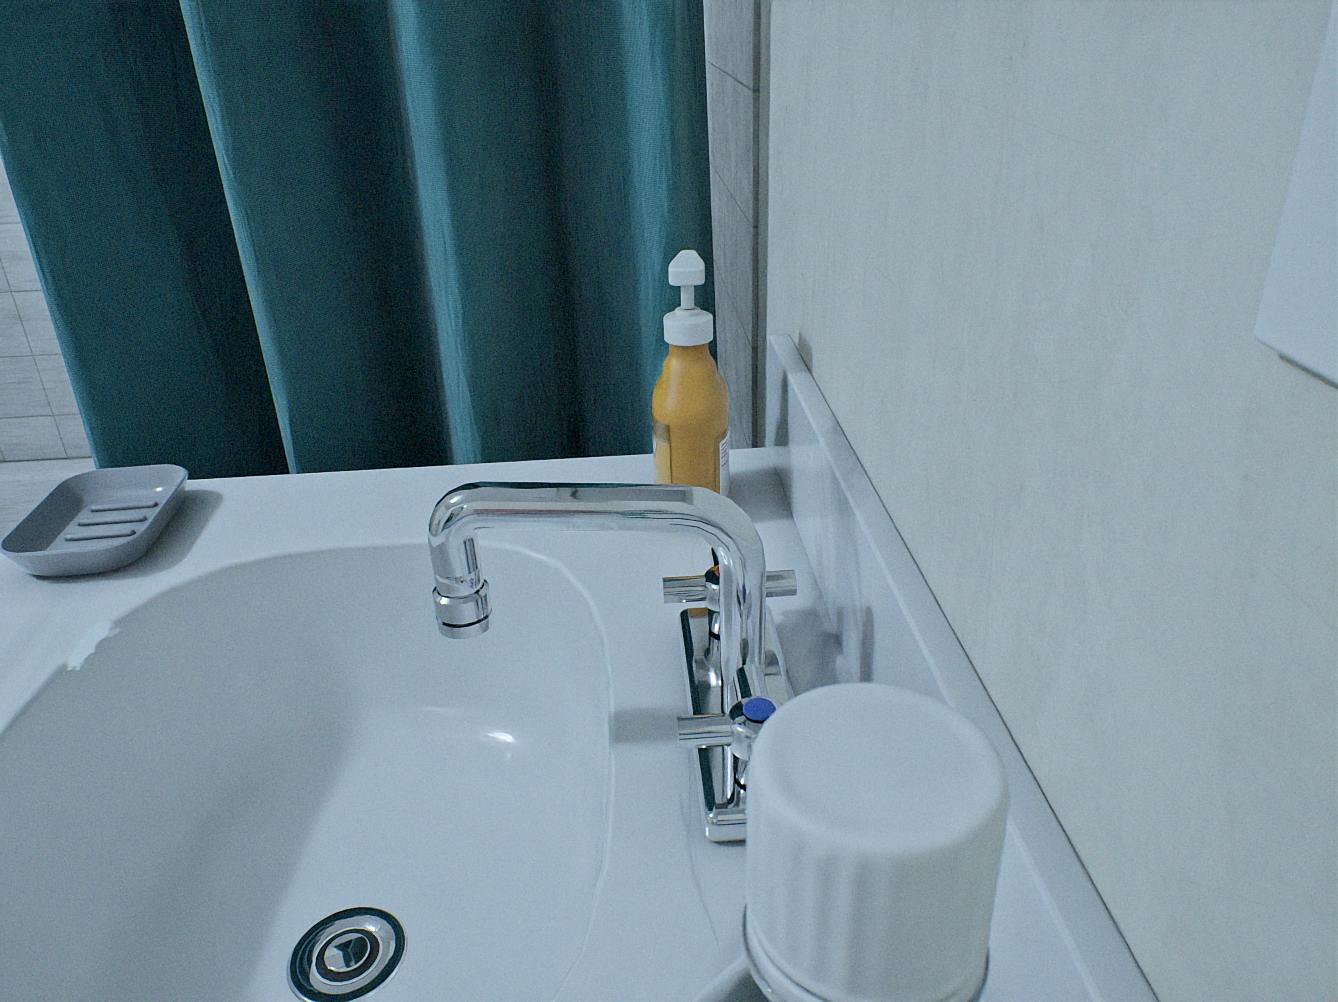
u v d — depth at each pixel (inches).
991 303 13.01
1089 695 10.83
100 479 28.08
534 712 26.20
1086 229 10.28
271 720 26.36
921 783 5.45
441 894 22.61
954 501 14.95
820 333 24.20
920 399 16.36
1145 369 9.28
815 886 5.27
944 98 14.36
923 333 15.99
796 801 5.35
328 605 26.16
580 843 22.85
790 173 26.98
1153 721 9.50
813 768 5.59
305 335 31.83
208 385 35.77
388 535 26.02
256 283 30.08
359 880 23.06
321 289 32.29
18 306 64.15
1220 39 7.86
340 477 29.30
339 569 25.89
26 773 19.96
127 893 22.03
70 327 30.87
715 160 44.05
